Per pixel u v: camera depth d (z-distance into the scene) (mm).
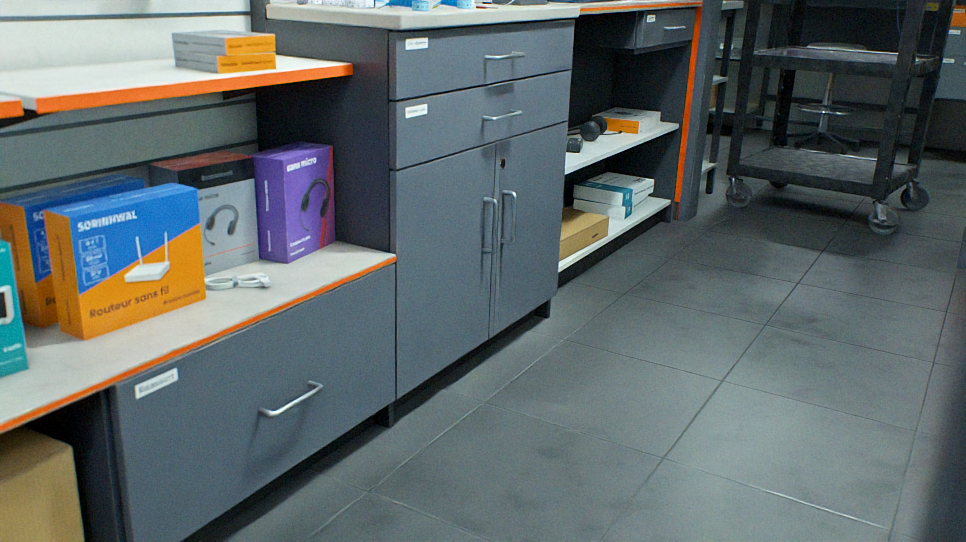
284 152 1714
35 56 1449
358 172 1795
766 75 5804
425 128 1804
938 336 2572
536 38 2147
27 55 1438
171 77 1421
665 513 1682
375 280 1756
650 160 3610
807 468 1855
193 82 1397
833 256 3276
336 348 1688
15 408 1144
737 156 3847
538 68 2188
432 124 1824
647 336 2496
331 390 1701
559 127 2362
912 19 3302
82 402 1289
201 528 1551
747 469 1842
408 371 1935
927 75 3825
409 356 1926
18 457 1238
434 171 1866
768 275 3043
